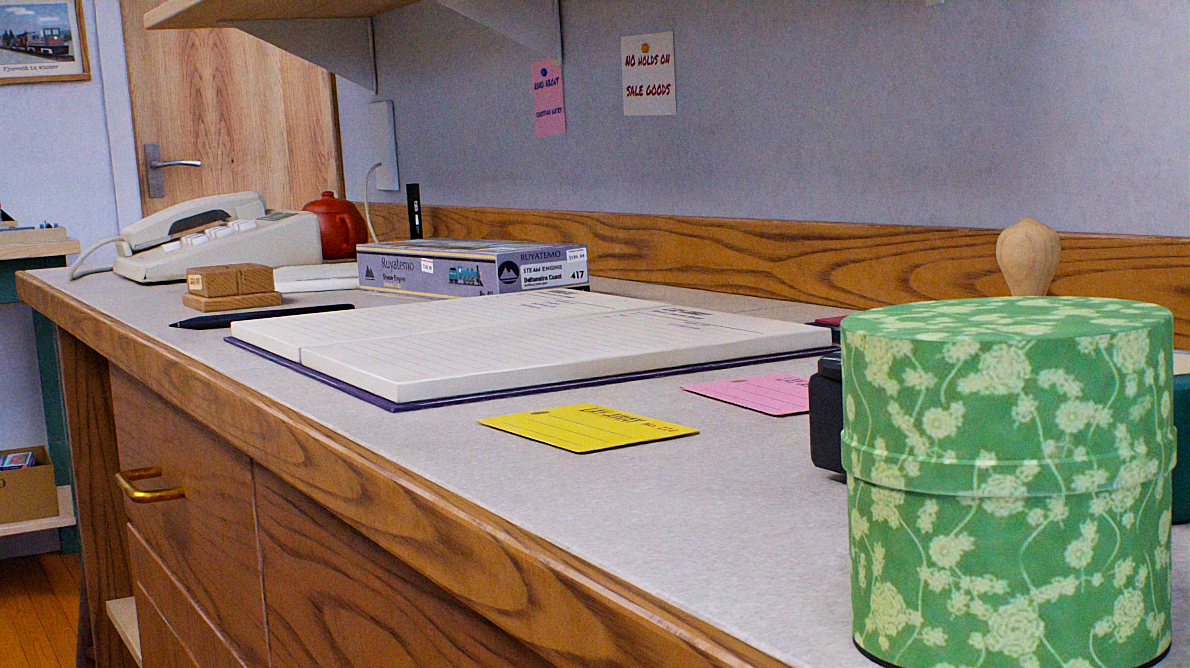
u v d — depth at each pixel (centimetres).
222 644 113.2
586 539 50.7
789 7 115.4
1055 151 91.9
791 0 115.0
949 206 101.4
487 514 54.7
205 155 440.6
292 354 95.7
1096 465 34.3
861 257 106.3
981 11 96.2
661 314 100.1
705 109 128.4
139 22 428.5
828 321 93.4
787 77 116.8
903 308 40.0
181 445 118.4
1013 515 34.5
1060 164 91.6
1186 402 47.5
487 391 79.6
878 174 108.0
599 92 145.8
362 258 140.6
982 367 34.1
